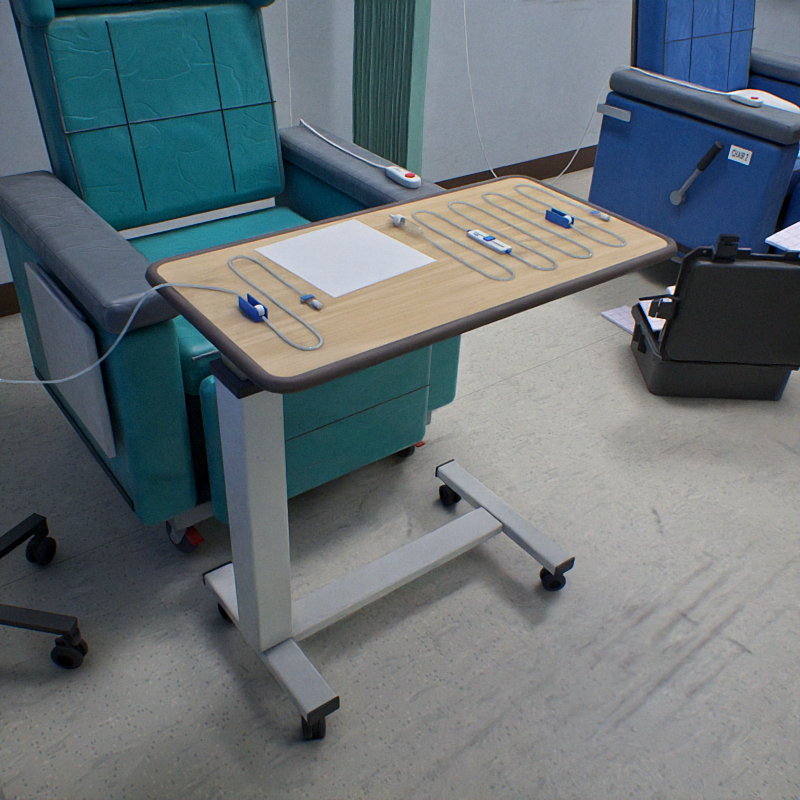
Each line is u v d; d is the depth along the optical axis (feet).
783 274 6.877
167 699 4.964
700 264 6.847
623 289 9.605
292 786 4.556
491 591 5.766
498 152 11.677
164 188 6.186
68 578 5.700
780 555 6.174
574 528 6.317
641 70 8.887
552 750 4.799
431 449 7.030
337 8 9.158
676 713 5.034
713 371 7.658
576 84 11.964
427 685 5.121
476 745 4.804
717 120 8.170
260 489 4.199
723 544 6.244
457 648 5.359
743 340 7.259
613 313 9.059
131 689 5.010
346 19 9.287
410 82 8.610
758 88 10.035
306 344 3.531
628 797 4.586
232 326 3.627
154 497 5.230
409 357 5.767
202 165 6.306
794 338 7.242
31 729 4.767
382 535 6.168
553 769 4.703
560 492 6.649
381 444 6.034
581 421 7.450
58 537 6.011
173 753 4.684
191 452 5.281
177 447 5.149
